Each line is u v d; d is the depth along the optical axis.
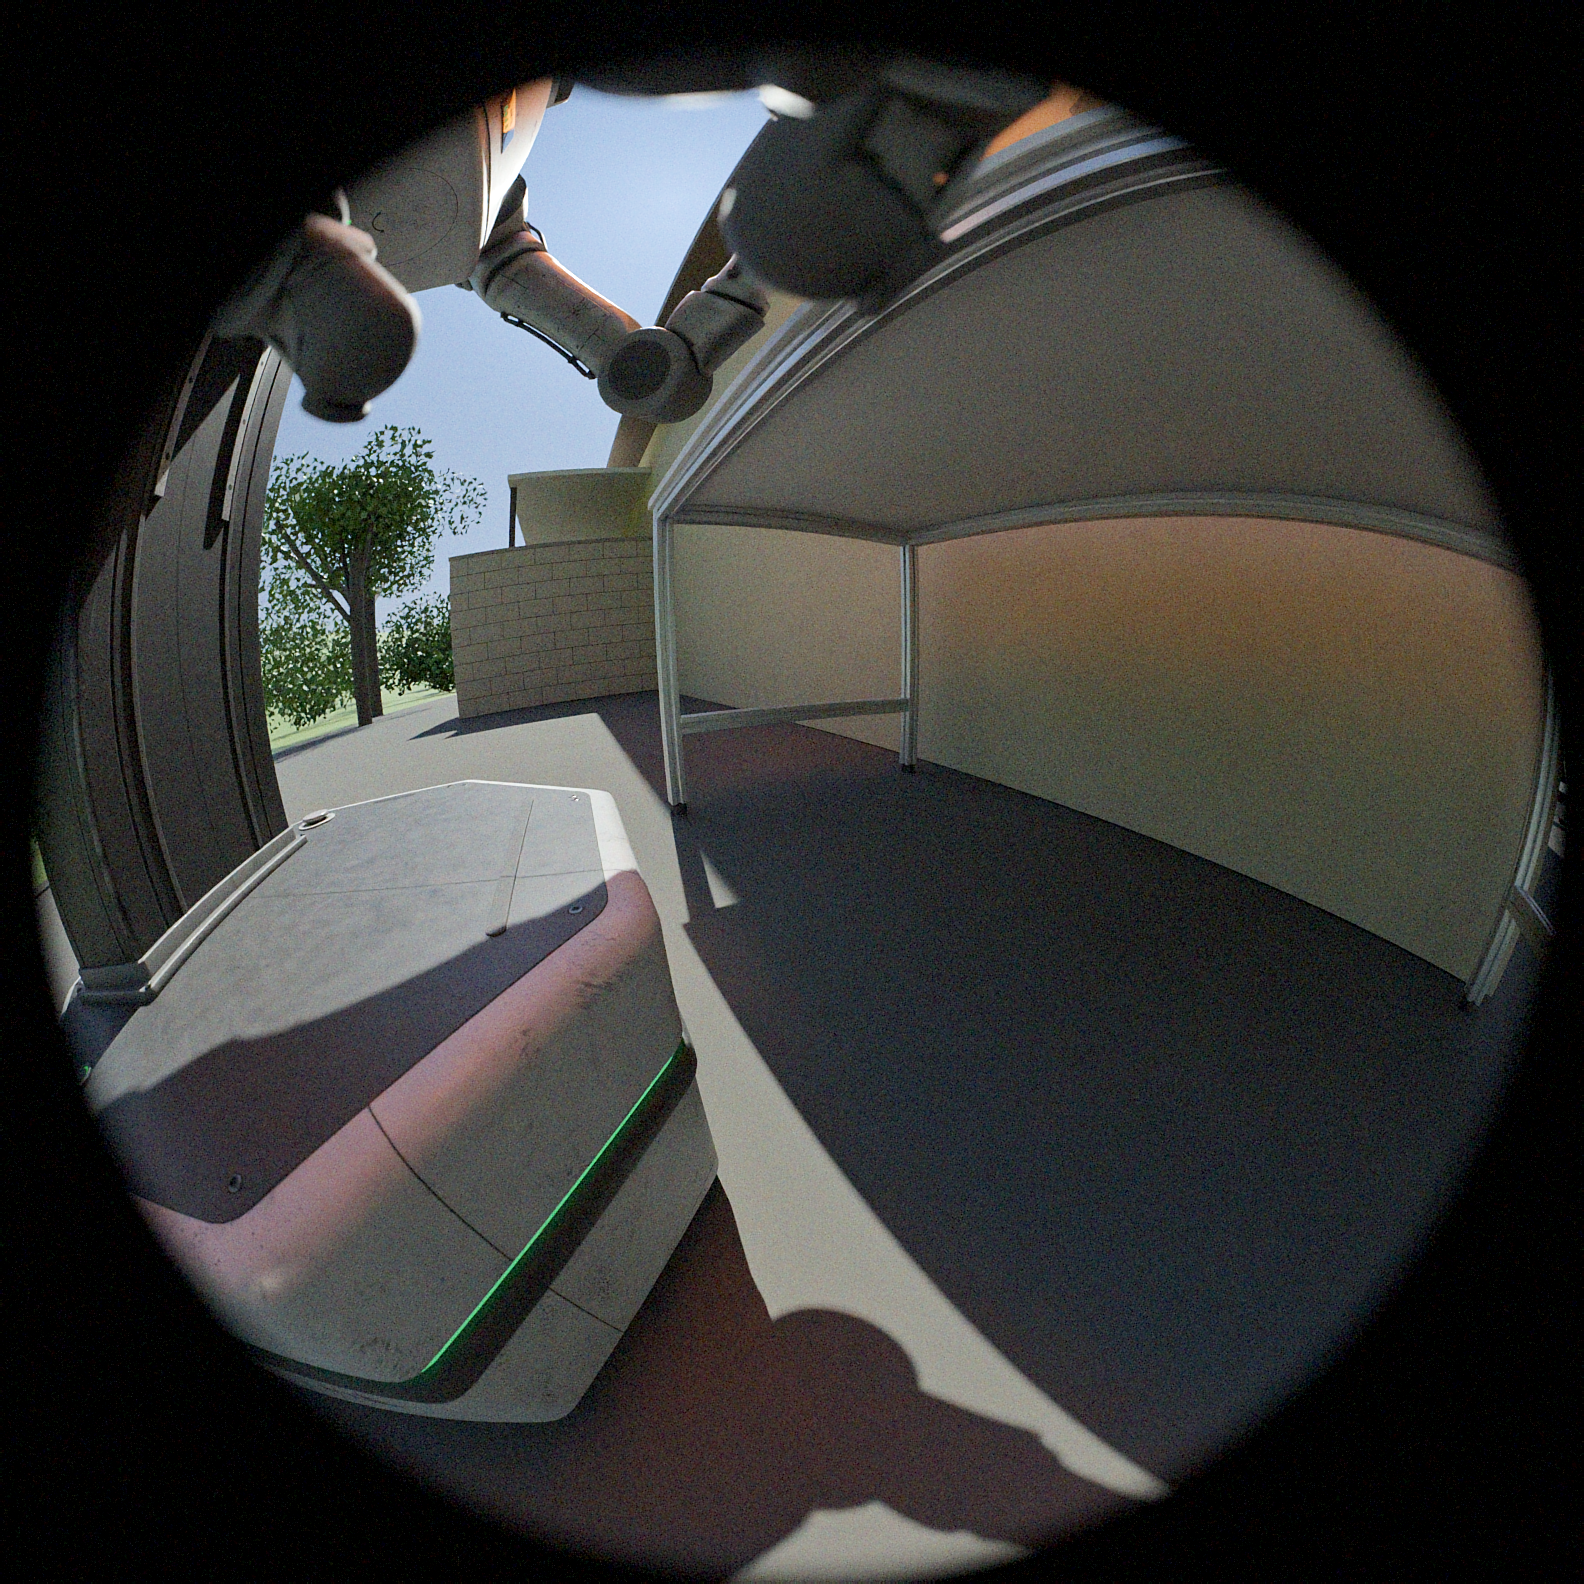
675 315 0.267
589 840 0.267
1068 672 0.989
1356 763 0.400
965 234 0.128
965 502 0.849
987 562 1.121
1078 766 1.018
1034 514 0.812
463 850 0.251
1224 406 0.234
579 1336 0.109
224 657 0.143
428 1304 0.054
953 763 1.422
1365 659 0.344
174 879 0.092
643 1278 0.167
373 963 0.136
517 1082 0.115
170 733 0.092
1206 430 0.299
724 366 2.316
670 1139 0.205
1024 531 0.983
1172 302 0.131
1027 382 0.349
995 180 0.079
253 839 0.187
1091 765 0.983
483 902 0.192
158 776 0.082
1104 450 0.465
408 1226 0.062
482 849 0.253
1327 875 0.473
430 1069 0.097
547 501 4.772
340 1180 0.053
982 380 0.368
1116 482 0.566
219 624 0.130
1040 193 0.070
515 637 4.341
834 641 1.891
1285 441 0.221
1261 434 0.240
